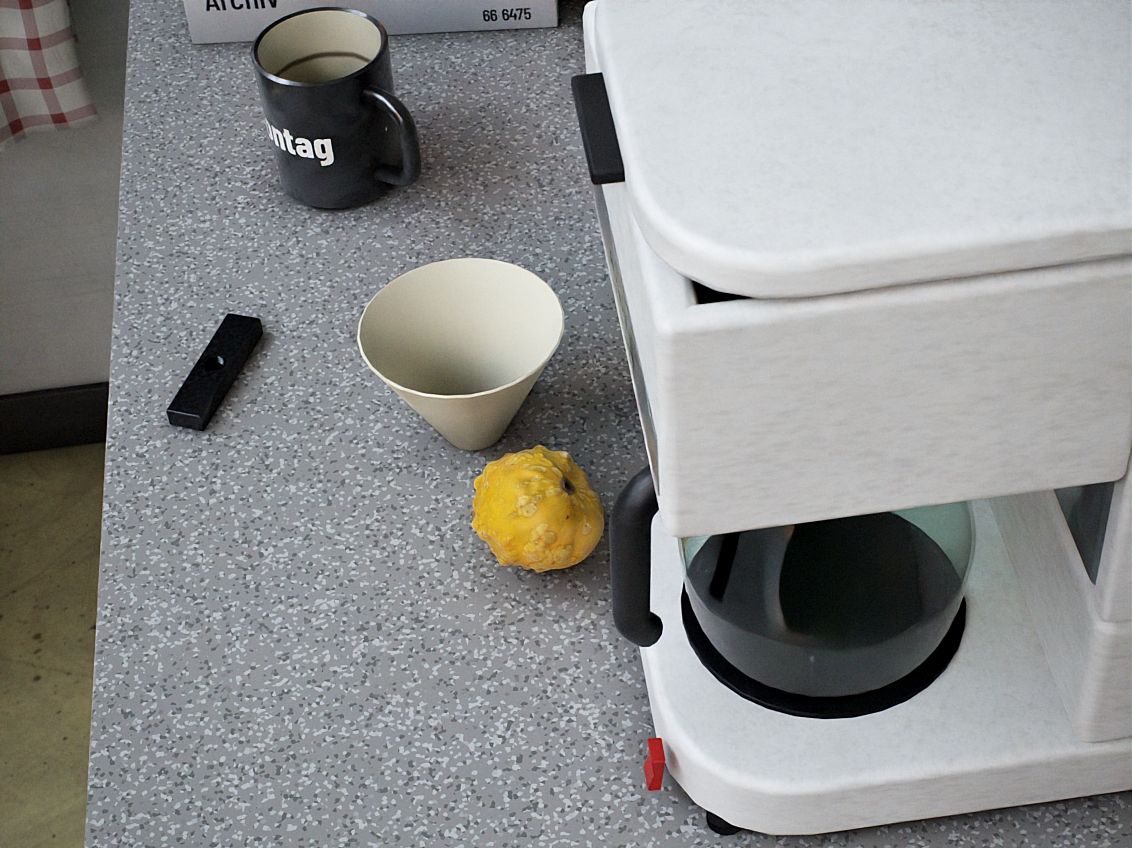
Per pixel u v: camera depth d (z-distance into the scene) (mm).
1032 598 917
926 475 741
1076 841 900
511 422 1107
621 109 725
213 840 928
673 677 922
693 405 701
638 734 955
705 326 676
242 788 947
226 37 1379
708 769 890
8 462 2404
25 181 2148
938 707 901
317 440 1107
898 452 730
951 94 716
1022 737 887
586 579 1025
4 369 2327
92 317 2289
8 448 2403
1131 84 714
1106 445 741
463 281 1092
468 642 1001
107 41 2040
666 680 921
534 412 1112
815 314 678
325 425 1115
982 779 886
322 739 964
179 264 1220
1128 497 765
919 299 679
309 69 1257
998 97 713
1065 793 902
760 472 729
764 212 677
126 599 1034
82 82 1934
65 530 2320
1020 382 712
